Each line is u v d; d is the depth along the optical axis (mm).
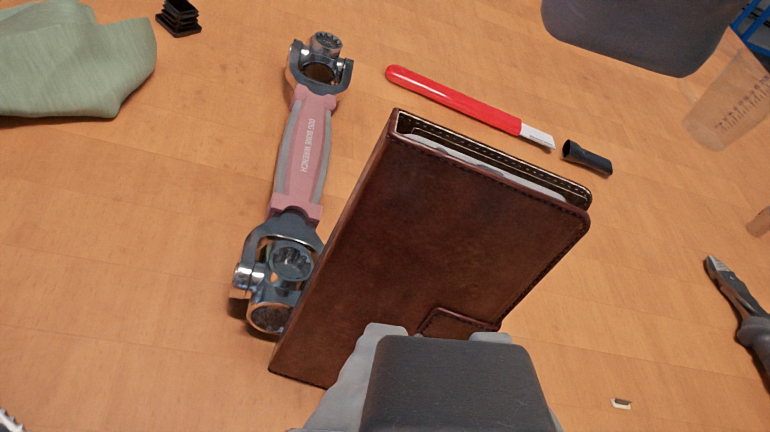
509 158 202
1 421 215
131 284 293
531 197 195
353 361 190
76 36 345
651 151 615
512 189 193
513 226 204
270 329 295
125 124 360
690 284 483
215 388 275
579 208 197
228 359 287
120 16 425
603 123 615
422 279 229
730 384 420
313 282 239
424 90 505
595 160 535
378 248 220
